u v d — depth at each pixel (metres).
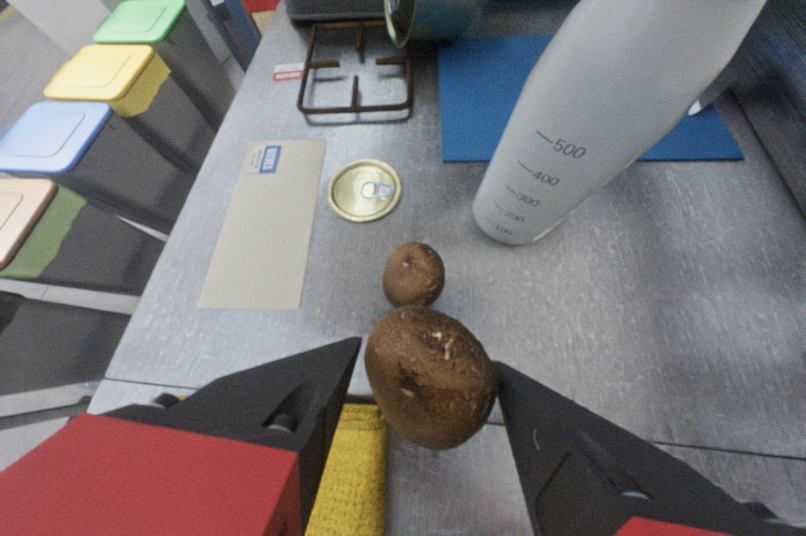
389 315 0.099
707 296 0.204
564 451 0.058
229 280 0.230
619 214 0.235
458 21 0.286
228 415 0.051
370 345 0.097
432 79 0.318
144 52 0.933
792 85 0.237
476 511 0.162
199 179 0.277
